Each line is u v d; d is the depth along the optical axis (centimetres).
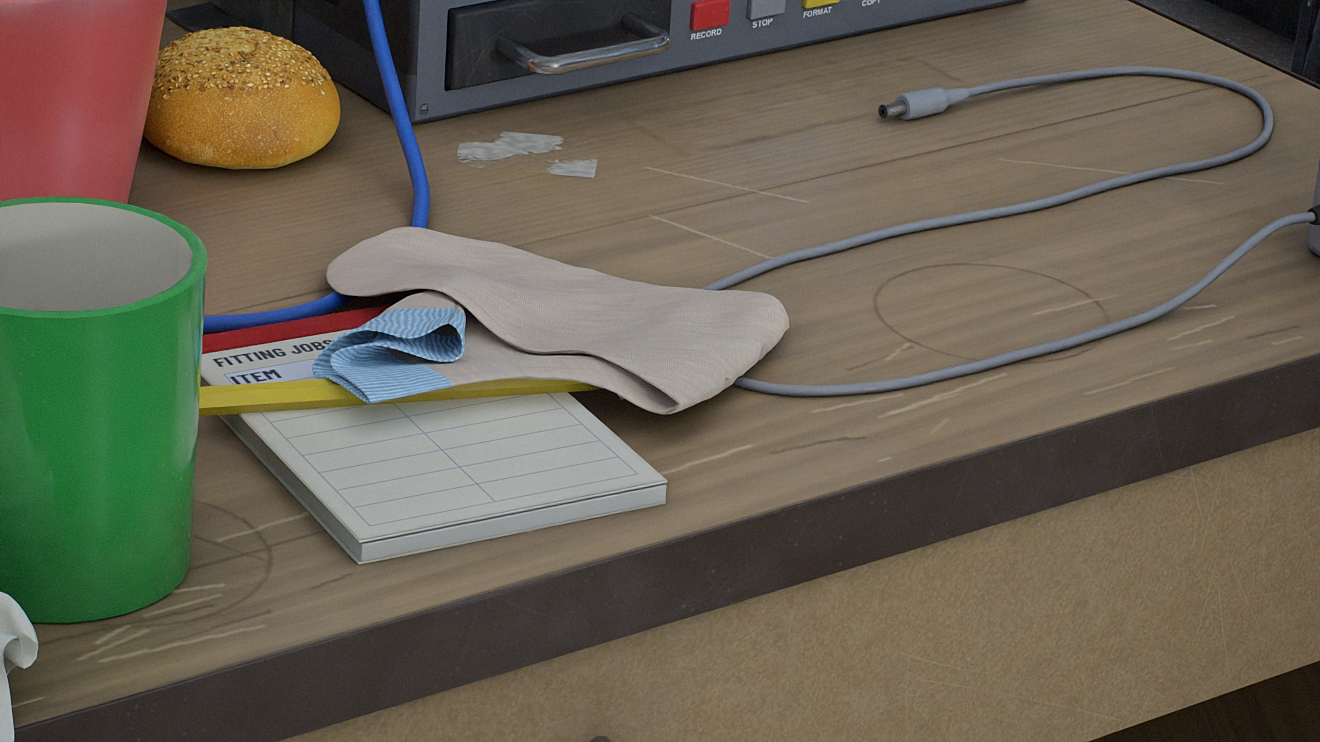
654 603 109.2
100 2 120.0
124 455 100.6
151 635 102.1
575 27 138.3
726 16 142.6
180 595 104.2
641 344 117.3
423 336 116.6
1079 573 120.9
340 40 138.7
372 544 106.3
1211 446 121.5
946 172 135.5
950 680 119.1
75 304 106.1
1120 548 121.6
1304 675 150.4
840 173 134.8
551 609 106.8
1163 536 122.7
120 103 122.9
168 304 99.7
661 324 119.5
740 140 137.0
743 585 111.1
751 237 129.1
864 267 127.4
